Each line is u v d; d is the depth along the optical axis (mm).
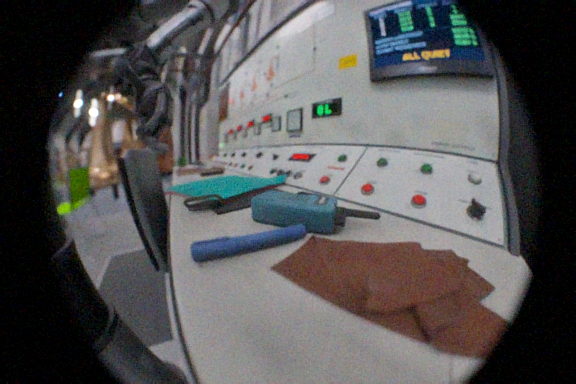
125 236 1300
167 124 149
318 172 453
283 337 72
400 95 328
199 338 63
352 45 381
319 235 194
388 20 251
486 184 175
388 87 346
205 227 201
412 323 68
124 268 853
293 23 533
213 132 2125
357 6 306
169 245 152
